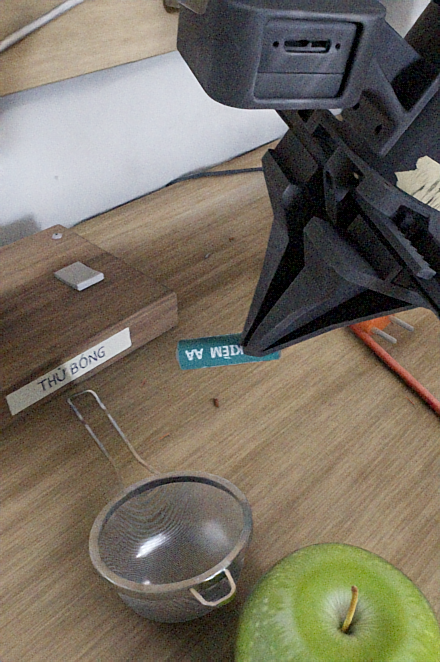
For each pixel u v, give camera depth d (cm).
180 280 48.1
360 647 18.8
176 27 53.0
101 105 53.1
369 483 32.1
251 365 39.8
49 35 45.1
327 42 15.5
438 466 32.9
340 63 15.9
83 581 28.1
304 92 16.2
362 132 20.1
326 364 39.7
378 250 20.7
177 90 58.4
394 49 18.3
